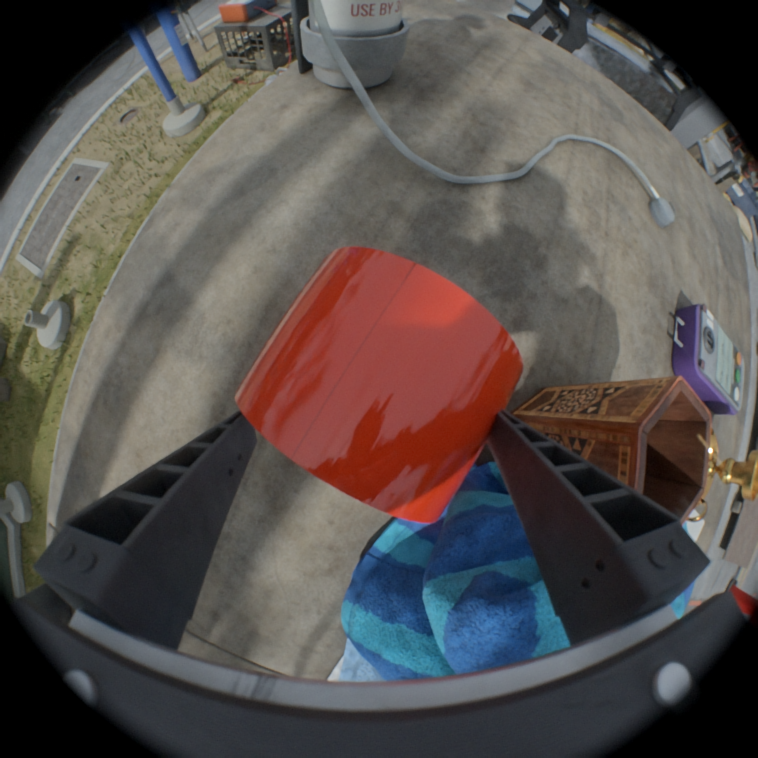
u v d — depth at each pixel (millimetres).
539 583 86
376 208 180
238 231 171
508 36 214
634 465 78
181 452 68
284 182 175
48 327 703
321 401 77
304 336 85
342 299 84
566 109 210
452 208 186
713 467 173
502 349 87
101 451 154
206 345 166
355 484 75
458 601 92
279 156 175
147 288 163
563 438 122
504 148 195
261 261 172
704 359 171
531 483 72
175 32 535
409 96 189
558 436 126
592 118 214
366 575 149
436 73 194
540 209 194
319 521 168
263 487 166
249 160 173
